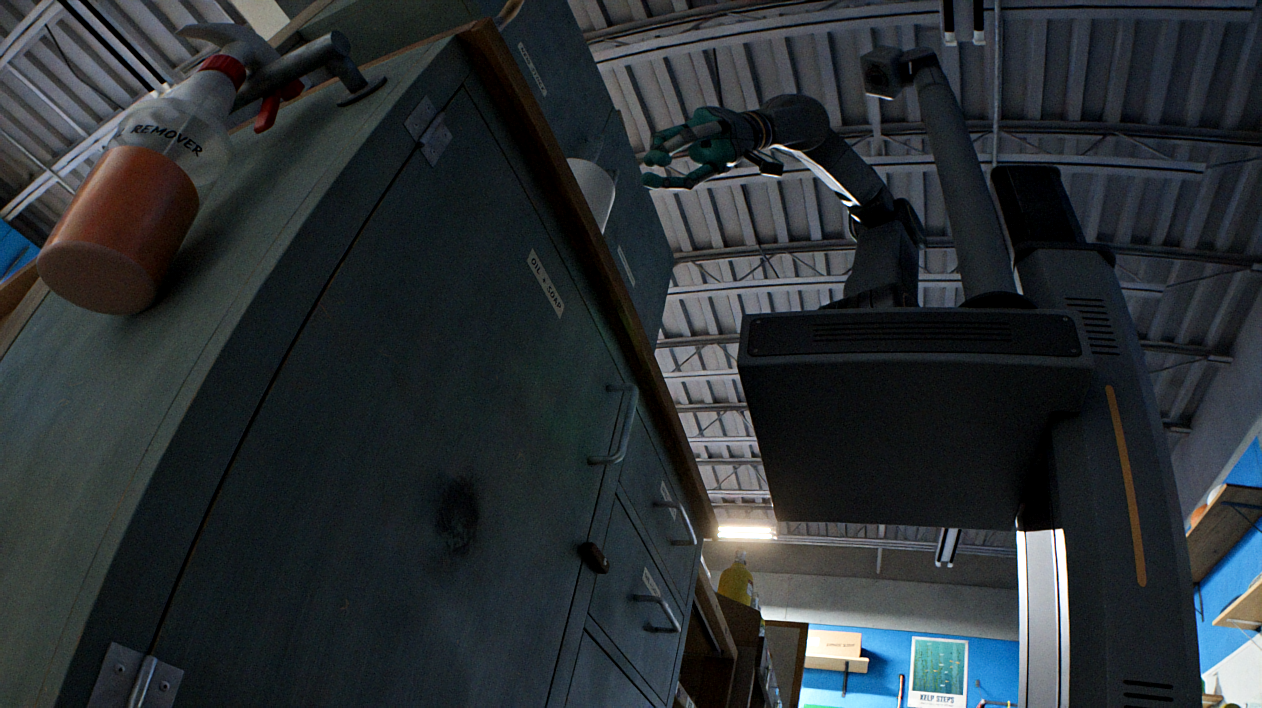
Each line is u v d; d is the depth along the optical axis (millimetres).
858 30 1494
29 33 1563
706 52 1767
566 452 692
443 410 496
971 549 4186
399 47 758
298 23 758
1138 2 905
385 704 486
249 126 516
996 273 483
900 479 661
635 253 1285
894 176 2083
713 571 5535
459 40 413
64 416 388
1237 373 2089
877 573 4968
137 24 1789
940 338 485
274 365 348
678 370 3707
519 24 765
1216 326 2034
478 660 591
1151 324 2235
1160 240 1796
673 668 1154
